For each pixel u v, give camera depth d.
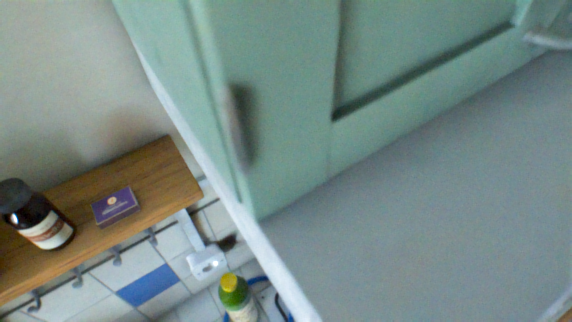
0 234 0.462
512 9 0.260
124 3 0.295
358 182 0.259
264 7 0.131
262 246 0.258
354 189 0.255
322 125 0.205
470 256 0.220
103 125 0.490
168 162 0.525
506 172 0.258
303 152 0.212
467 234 0.229
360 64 0.200
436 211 0.241
